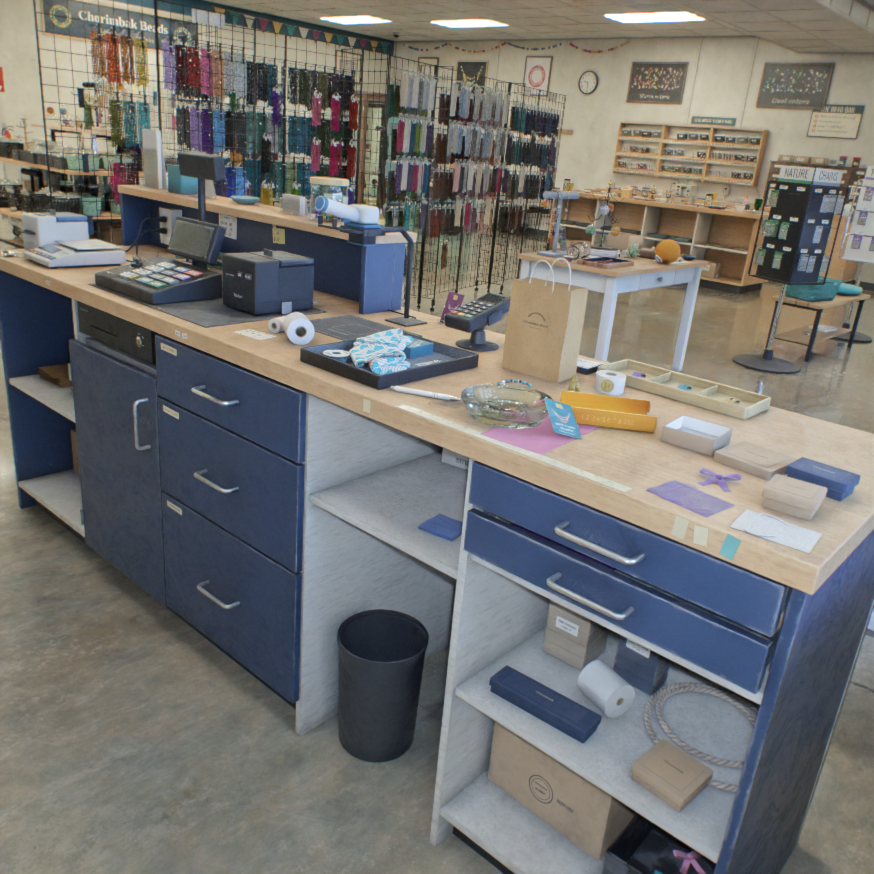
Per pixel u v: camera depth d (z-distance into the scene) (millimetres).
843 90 10089
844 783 1899
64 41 10583
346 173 5850
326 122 5621
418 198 6245
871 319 8251
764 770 1148
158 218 2725
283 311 2010
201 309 1986
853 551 1166
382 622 1920
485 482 1297
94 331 2158
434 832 1620
